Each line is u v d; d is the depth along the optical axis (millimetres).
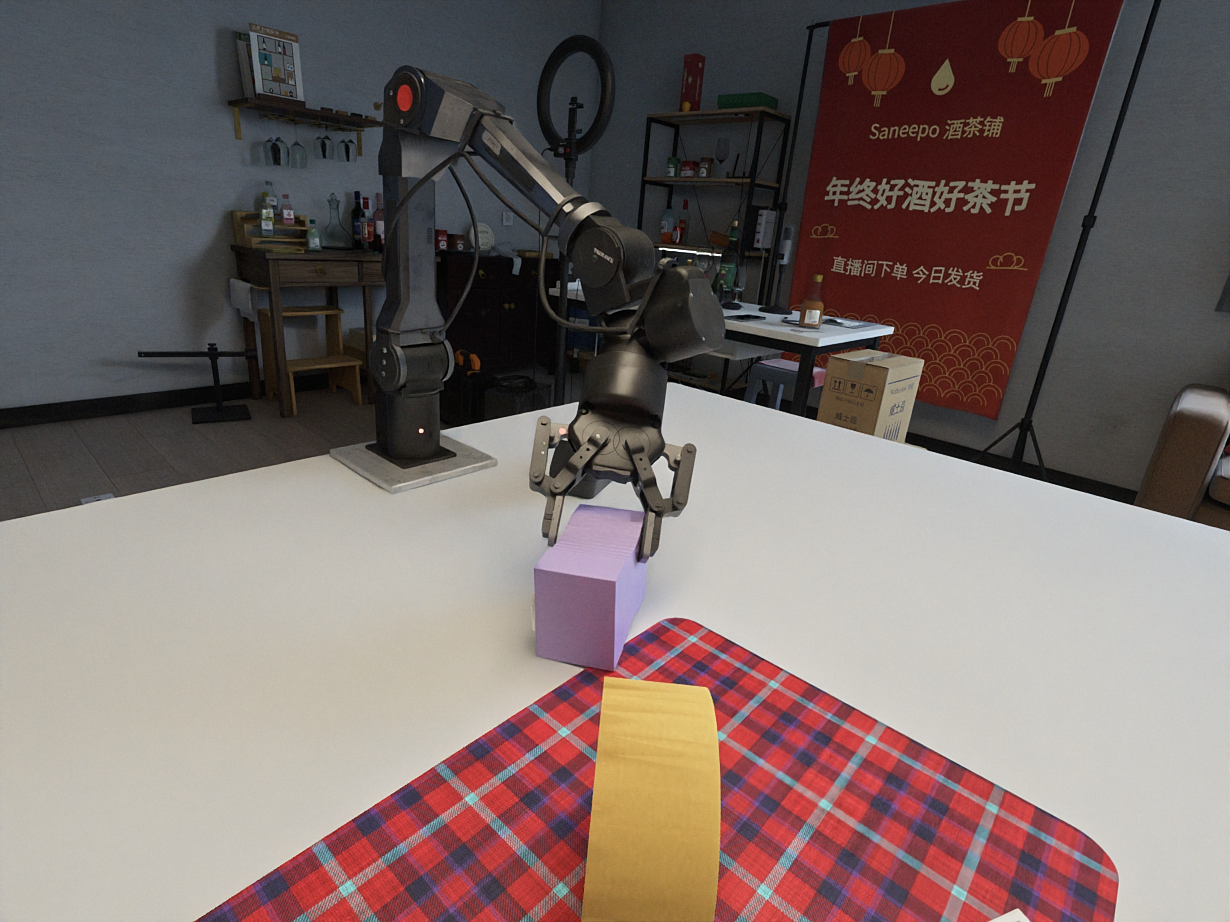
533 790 363
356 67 3296
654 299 542
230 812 338
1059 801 388
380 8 3300
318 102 3214
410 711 416
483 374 2972
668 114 3708
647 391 529
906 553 688
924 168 2882
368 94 3376
